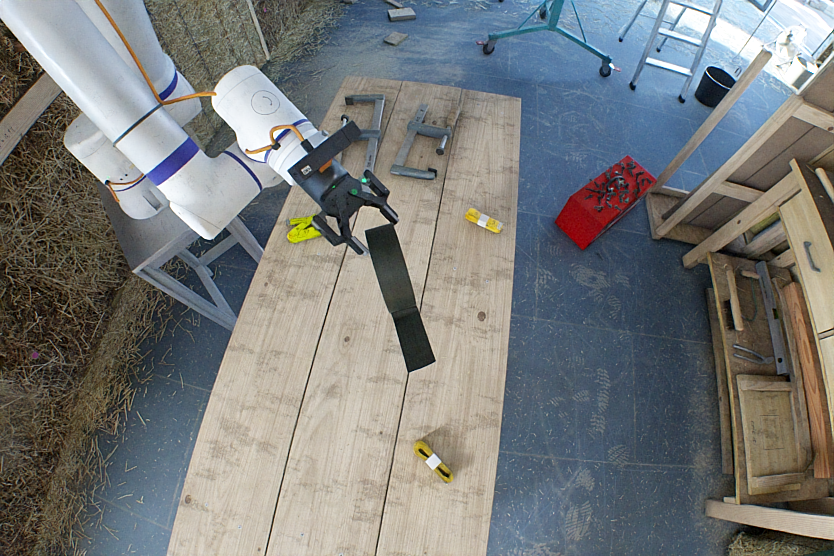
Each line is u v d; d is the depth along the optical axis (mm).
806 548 838
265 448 615
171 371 1378
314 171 460
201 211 525
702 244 1597
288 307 744
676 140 2184
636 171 1698
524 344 1515
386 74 2314
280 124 486
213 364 1407
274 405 652
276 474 596
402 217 860
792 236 1058
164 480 1178
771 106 2552
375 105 1015
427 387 684
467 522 576
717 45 2964
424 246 826
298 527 557
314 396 665
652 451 1319
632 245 1772
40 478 1030
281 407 651
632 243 1778
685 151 1567
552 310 1591
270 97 484
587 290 1644
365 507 581
